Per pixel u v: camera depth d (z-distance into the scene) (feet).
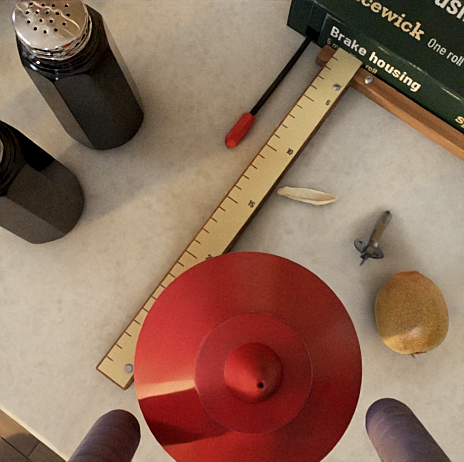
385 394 1.129
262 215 1.203
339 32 1.196
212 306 0.515
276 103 1.262
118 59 0.988
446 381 1.139
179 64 1.275
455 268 1.192
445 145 1.236
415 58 1.137
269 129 1.248
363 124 1.259
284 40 1.298
